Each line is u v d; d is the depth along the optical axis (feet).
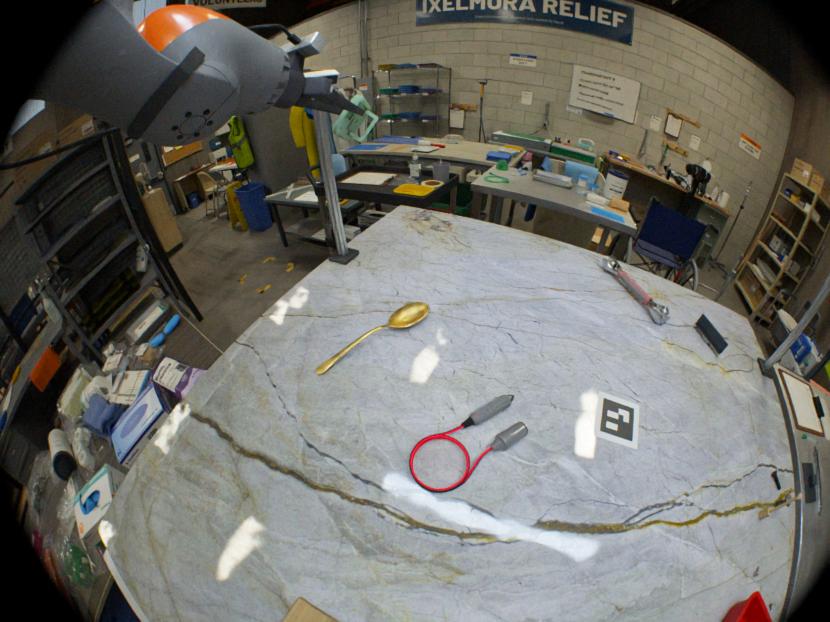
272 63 0.580
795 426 0.805
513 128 10.462
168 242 8.173
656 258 5.168
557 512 0.903
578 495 0.946
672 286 2.074
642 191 9.470
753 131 4.271
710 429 1.048
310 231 7.792
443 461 1.095
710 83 4.395
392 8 7.685
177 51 0.256
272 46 0.549
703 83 4.626
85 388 1.236
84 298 3.189
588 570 0.693
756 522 0.505
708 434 1.029
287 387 1.327
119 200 3.483
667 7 7.227
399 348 1.543
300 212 10.269
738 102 3.991
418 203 3.597
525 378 1.403
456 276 2.031
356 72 10.880
